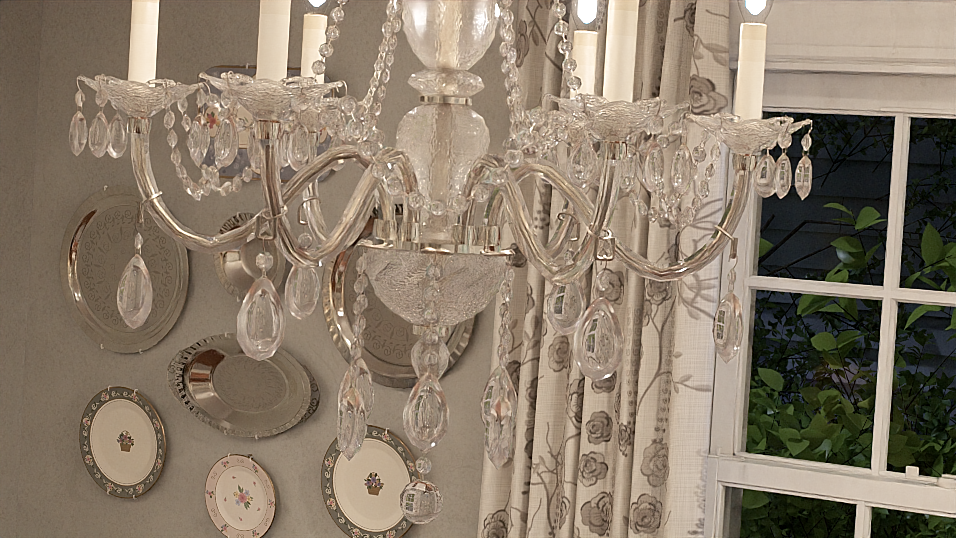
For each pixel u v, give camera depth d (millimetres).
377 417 3748
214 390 3922
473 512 3646
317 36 1957
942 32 3185
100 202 4044
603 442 3373
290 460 3848
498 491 3466
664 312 3320
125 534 4052
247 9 3890
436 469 3684
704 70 3270
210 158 3910
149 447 3998
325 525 3808
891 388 3370
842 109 3388
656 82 3336
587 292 3372
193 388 3927
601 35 3362
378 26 3740
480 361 3636
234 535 3894
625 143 1531
